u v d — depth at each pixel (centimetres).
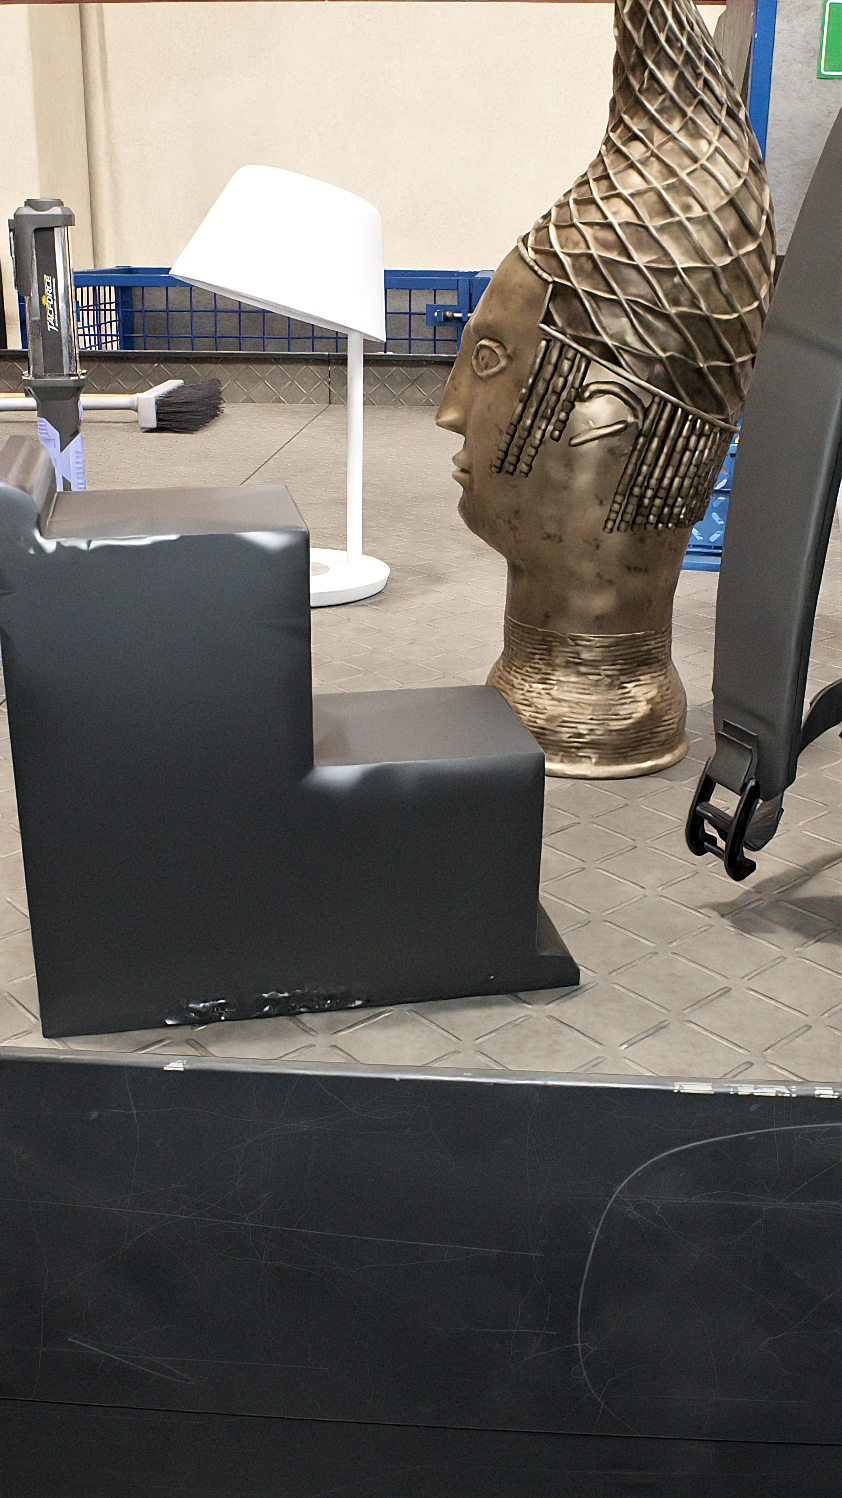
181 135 411.1
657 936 65.3
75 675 50.7
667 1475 42.3
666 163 73.6
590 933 65.5
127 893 54.4
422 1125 37.5
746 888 70.2
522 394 77.2
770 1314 39.1
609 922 66.5
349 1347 40.5
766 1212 37.9
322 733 57.5
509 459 78.9
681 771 85.6
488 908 58.1
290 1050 55.7
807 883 70.8
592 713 83.1
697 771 85.6
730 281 74.6
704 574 136.2
